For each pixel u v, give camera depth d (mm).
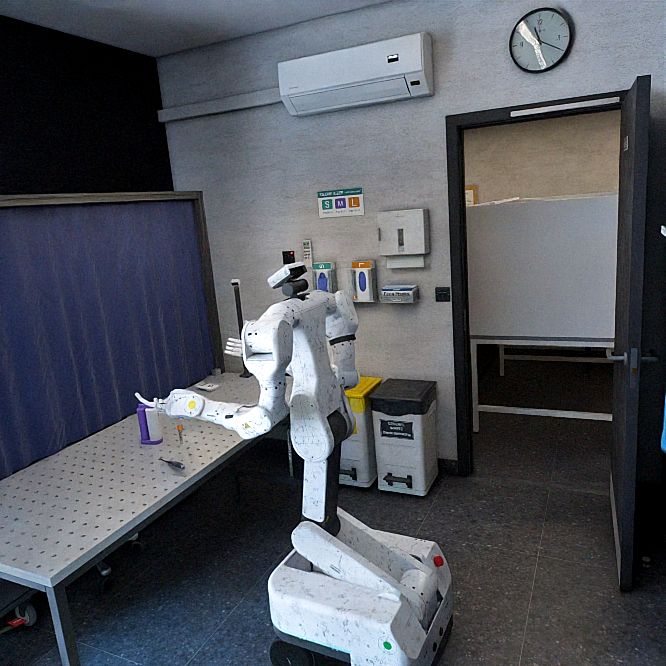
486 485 3394
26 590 2432
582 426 4106
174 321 2953
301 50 3343
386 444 3292
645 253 2835
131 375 2691
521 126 5391
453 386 3426
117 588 2723
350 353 2125
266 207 3684
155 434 2311
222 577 2741
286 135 3508
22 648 2384
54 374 2335
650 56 2641
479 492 3321
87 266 2451
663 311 2861
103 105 3391
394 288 3325
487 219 3730
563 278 3623
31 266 2225
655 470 3051
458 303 3282
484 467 3617
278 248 3717
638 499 3111
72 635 1576
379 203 3357
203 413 1951
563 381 5080
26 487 2031
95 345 2508
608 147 5129
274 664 2117
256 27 3323
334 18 3218
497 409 4016
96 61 3338
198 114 3666
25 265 2194
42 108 3023
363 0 3024
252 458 4030
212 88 3650
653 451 3033
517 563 2663
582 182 5283
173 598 2619
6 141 2844
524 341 3830
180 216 2990
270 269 3780
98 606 2607
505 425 4235
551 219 3572
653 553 2654
